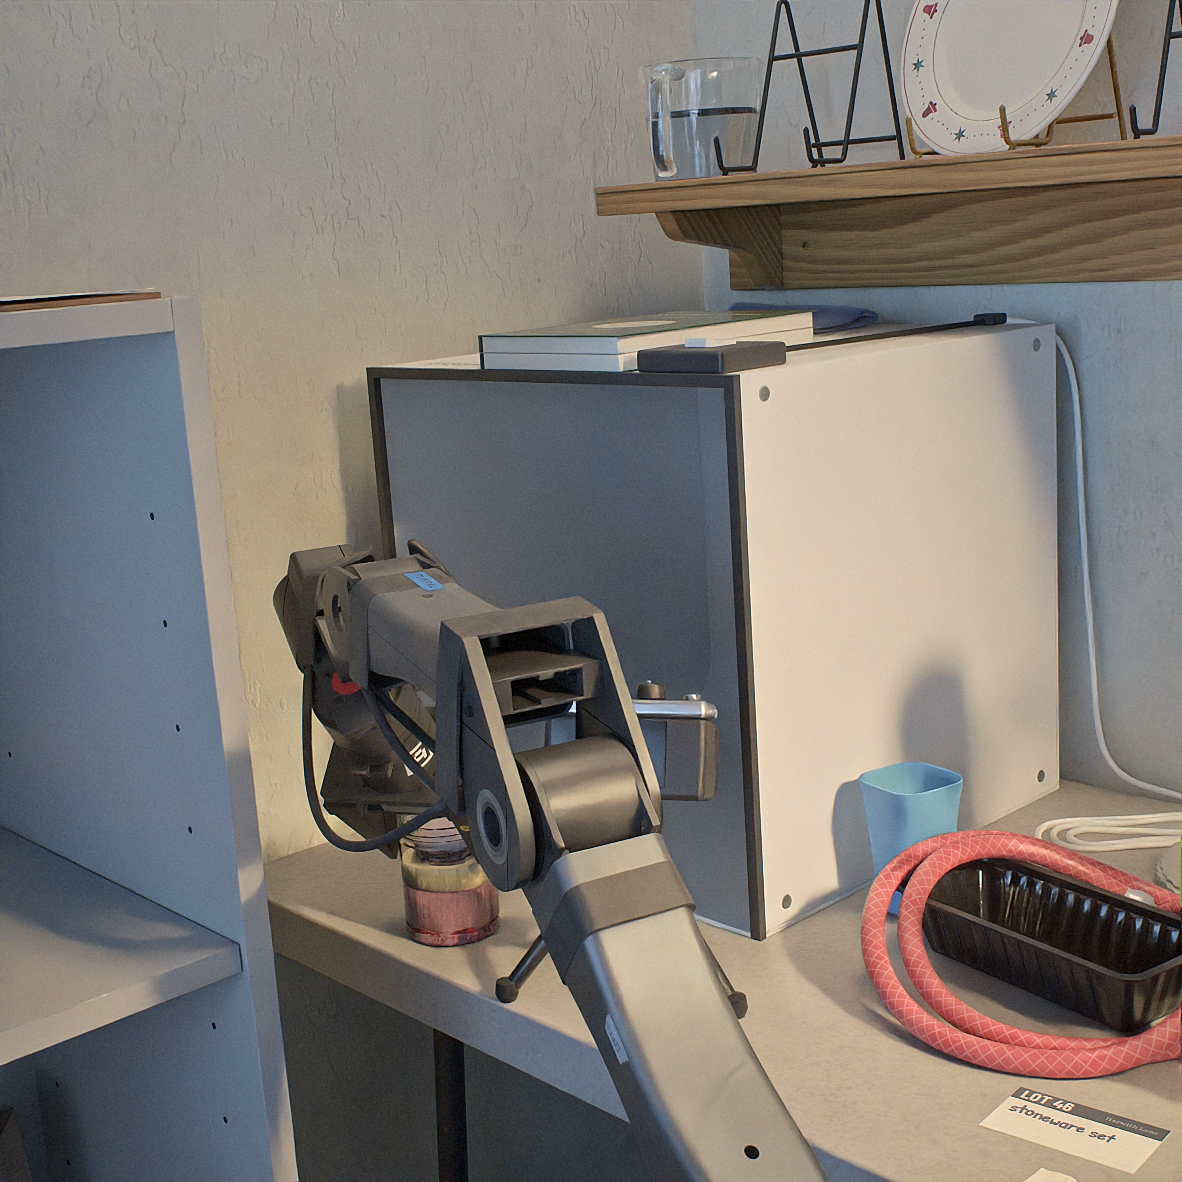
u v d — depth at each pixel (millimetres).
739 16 1641
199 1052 1081
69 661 1112
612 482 1621
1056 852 1192
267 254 1395
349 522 1479
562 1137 1741
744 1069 762
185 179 1338
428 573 1010
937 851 1163
